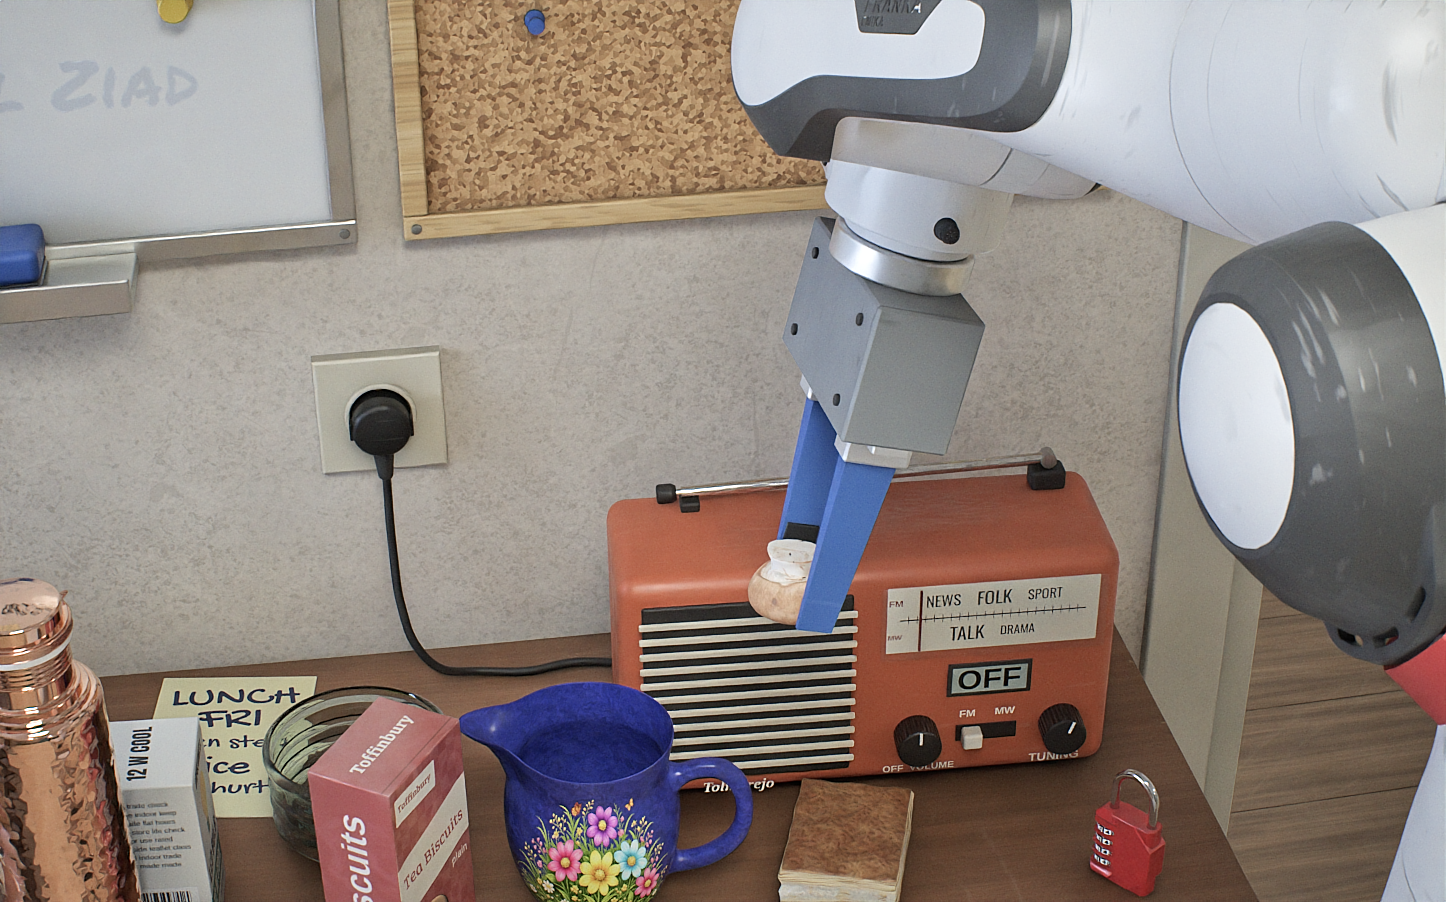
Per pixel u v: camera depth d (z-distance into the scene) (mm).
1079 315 1522
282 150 1369
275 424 1473
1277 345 588
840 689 1365
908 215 1065
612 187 1411
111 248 1377
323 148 1373
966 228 1071
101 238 1378
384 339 1456
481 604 1562
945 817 1389
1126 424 1570
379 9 1350
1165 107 738
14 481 1464
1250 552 617
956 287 1099
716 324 1486
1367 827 2664
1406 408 574
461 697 1505
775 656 1352
